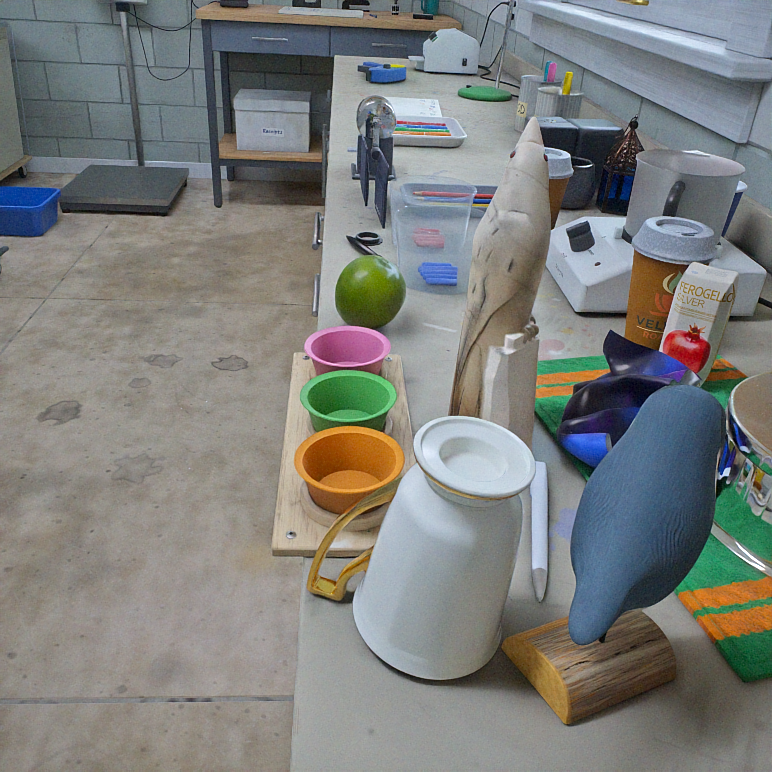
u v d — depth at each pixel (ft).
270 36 11.492
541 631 1.290
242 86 13.612
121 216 12.207
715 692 1.282
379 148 3.962
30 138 13.902
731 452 1.573
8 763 4.113
